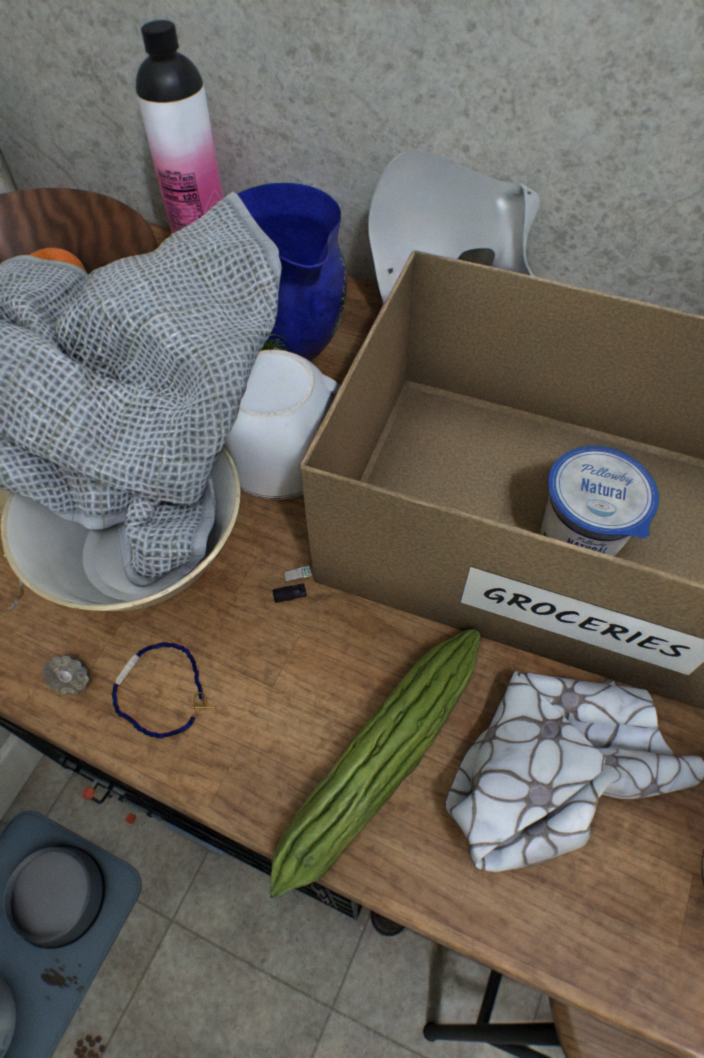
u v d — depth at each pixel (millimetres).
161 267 463
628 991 342
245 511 507
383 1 450
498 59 449
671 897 366
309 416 463
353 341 602
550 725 374
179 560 451
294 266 473
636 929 358
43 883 1172
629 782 349
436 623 457
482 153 506
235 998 1090
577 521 414
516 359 506
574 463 437
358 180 569
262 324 469
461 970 1107
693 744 410
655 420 504
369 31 469
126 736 419
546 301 456
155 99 508
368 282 646
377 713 394
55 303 508
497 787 351
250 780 404
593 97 443
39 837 1224
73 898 1159
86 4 540
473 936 358
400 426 544
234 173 616
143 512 452
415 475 518
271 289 471
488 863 340
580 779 344
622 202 490
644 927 358
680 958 350
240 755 412
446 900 368
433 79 478
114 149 652
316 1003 1085
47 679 428
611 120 449
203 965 1116
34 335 423
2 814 1244
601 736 407
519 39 434
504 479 514
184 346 438
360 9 460
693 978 345
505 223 526
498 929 360
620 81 428
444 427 543
